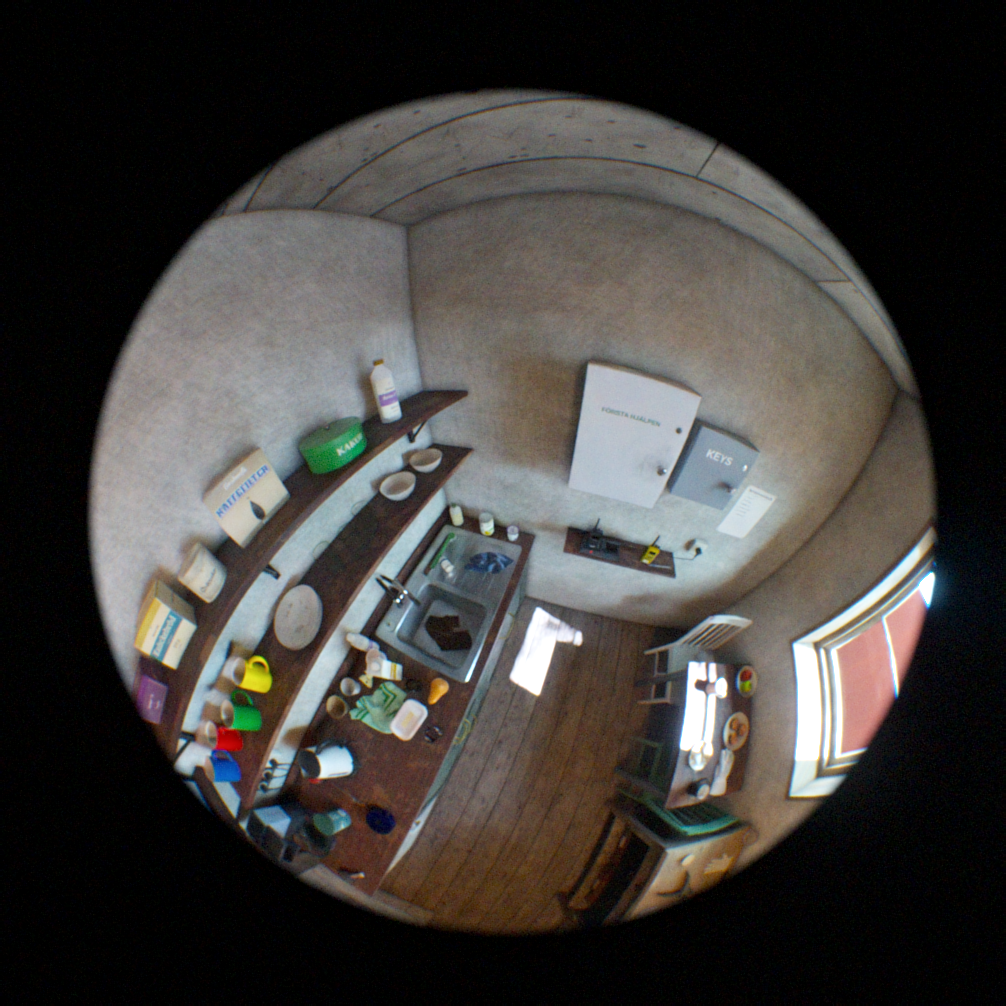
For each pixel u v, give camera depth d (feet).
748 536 2.455
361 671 2.303
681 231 0.580
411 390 2.641
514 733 3.641
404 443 2.870
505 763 3.068
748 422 1.565
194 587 0.379
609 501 3.154
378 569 2.895
